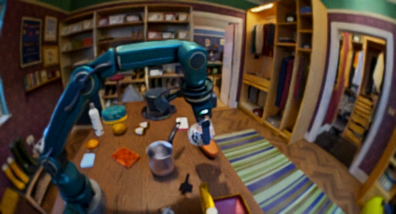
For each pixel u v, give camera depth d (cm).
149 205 30.4
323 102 158.8
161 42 22.8
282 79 188.6
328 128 206.8
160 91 87.5
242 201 31.4
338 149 148.2
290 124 211.9
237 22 252.7
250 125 249.1
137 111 90.1
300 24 140.5
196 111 26.5
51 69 126.1
